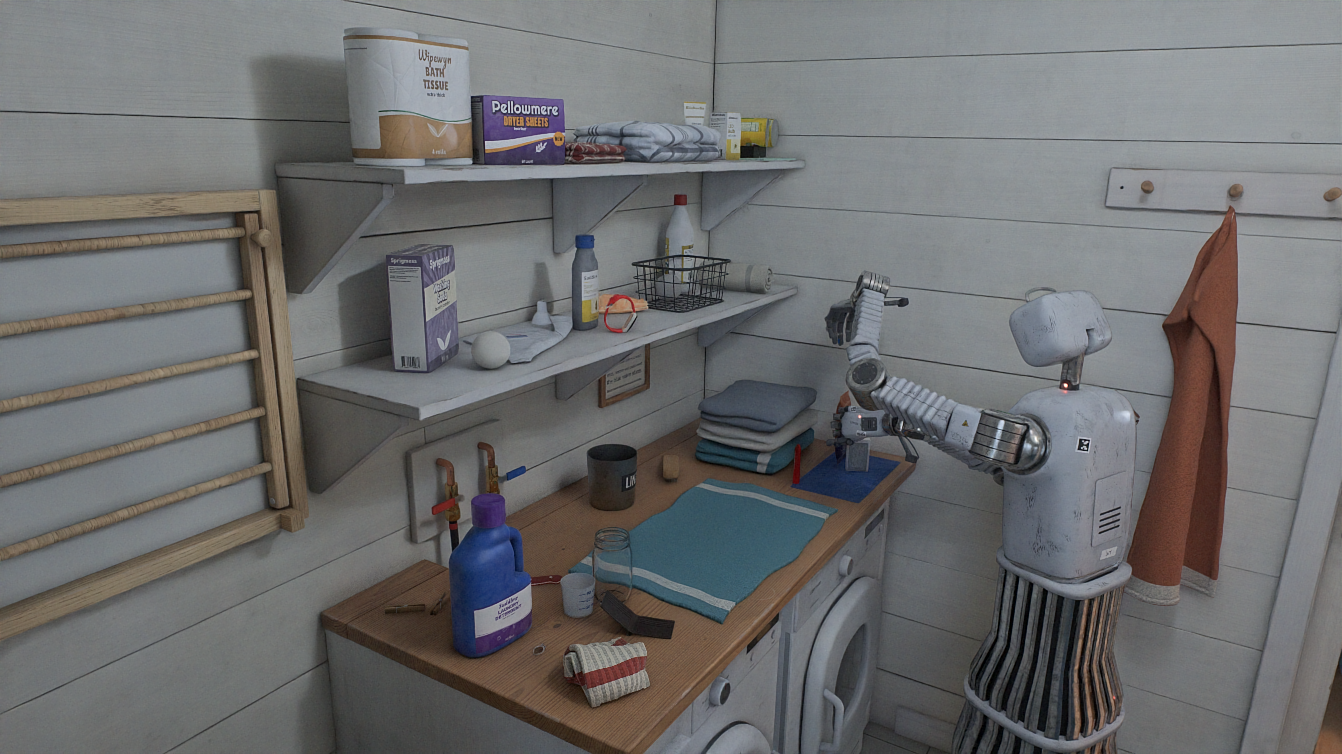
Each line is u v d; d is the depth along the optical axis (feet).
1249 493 6.651
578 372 6.740
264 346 4.513
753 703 5.870
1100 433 5.464
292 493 4.787
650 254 7.793
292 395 4.687
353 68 4.203
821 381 8.354
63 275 3.745
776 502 6.944
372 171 4.152
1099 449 5.471
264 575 4.889
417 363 4.970
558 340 5.740
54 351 3.762
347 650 5.213
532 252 6.415
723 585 5.627
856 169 7.714
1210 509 6.700
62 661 4.034
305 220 4.518
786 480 7.438
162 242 4.010
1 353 3.594
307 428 4.920
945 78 7.155
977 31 6.946
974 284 7.392
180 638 4.522
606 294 6.769
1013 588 5.958
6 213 3.441
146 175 4.015
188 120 4.138
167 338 4.170
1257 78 6.064
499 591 4.795
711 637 5.066
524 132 4.931
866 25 7.395
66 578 3.951
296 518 4.718
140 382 4.026
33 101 3.589
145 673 4.391
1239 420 6.575
